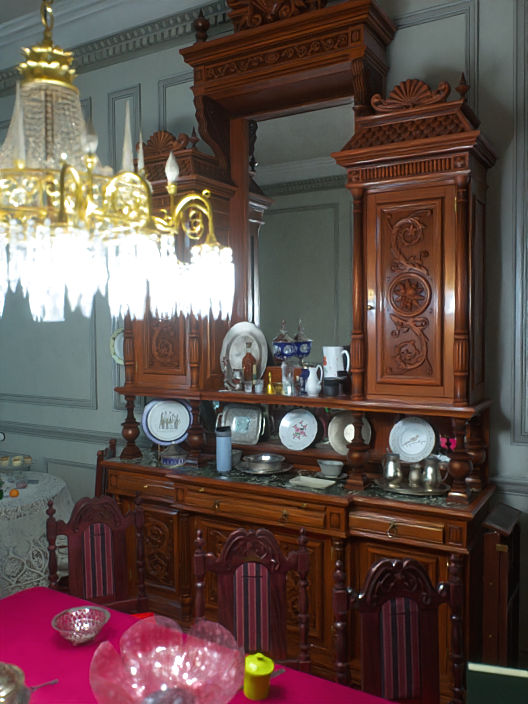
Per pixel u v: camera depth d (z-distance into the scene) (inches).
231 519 131.57
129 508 149.09
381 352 119.03
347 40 121.11
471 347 112.06
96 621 89.85
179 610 141.71
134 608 115.27
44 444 191.00
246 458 134.89
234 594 93.98
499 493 124.14
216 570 94.03
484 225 119.01
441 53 126.18
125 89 167.85
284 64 127.40
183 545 135.58
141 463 144.51
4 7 167.58
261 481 127.17
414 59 128.99
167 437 151.57
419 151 110.09
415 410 113.55
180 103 159.44
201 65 138.43
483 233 119.04
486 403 116.91
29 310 191.65
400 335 117.58
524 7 117.64
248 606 93.67
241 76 132.74
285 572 94.26
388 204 116.94
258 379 143.66
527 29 117.68
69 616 86.35
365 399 121.80
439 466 122.44
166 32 158.74
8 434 199.34
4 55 186.74
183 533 135.50
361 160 115.74
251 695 70.67
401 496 115.23
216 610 133.73
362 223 120.42
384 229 118.11
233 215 148.30
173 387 145.49
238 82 133.69
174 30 157.45
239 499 127.19
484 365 120.31
